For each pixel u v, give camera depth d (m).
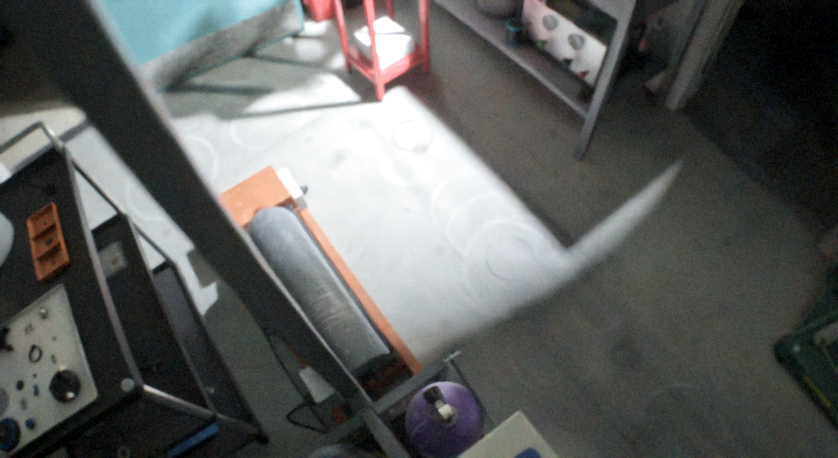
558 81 1.946
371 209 1.960
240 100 2.320
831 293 1.556
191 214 0.341
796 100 2.218
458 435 0.988
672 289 1.724
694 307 1.681
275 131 2.198
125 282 1.284
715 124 2.132
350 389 0.961
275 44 2.529
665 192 1.944
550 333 1.671
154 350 1.179
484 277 1.792
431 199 1.972
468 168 2.042
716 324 1.639
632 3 1.325
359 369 1.277
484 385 1.592
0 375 0.791
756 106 2.193
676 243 1.821
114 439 1.055
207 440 1.379
